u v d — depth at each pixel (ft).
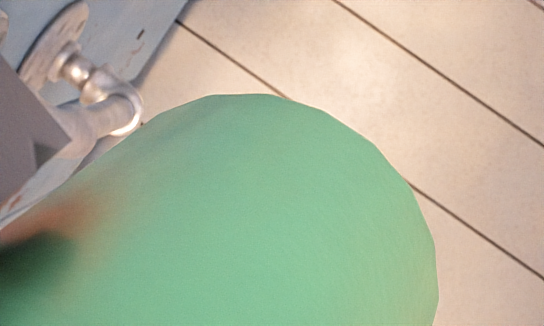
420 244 0.366
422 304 0.362
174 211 0.301
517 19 3.531
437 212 3.639
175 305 0.268
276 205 0.319
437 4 3.556
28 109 0.281
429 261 0.370
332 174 0.346
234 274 0.287
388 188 0.363
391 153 3.634
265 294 0.289
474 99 3.579
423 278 0.363
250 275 0.290
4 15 1.975
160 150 0.337
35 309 0.253
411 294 0.351
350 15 3.595
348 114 3.635
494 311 3.656
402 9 3.572
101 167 0.337
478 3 3.540
